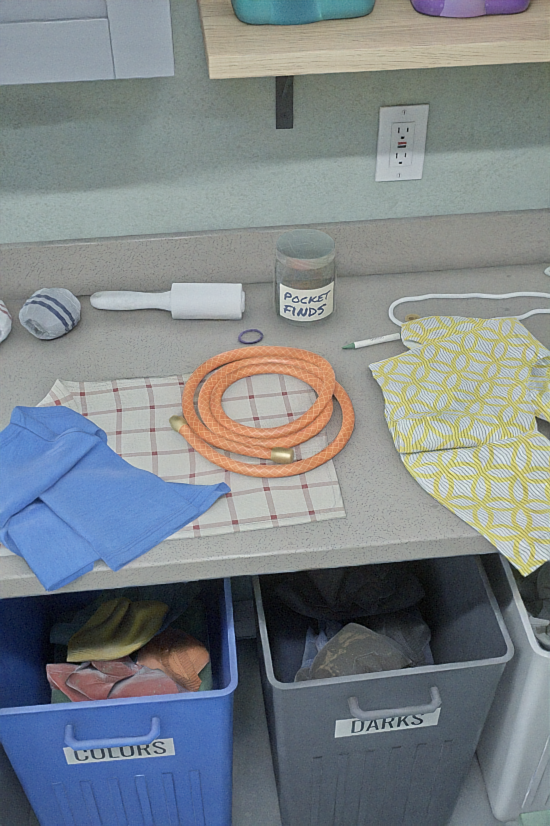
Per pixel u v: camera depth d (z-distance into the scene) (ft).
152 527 3.730
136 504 3.808
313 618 5.943
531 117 4.633
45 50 3.170
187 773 5.055
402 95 4.488
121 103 4.363
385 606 5.661
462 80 4.474
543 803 5.828
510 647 4.721
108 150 4.501
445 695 4.835
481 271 5.068
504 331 4.512
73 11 3.125
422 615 6.242
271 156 4.613
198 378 4.361
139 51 3.206
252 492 3.887
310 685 4.572
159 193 4.672
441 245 4.974
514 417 4.060
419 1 3.655
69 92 4.304
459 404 4.178
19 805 5.752
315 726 4.872
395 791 5.489
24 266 4.781
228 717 4.736
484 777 6.127
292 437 4.059
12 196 4.597
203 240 4.799
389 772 5.305
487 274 5.047
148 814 5.315
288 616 5.956
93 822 5.320
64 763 4.867
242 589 6.681
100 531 3.695
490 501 3.840
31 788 5.011
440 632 5.857
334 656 5.175
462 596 5.379
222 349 4.593
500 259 5.071
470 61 3.526
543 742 5.300
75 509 3.769
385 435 4.145
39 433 4.038
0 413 4.266
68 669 5.321
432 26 3.606
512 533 3.723
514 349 4.432
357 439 4.128
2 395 4.356
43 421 4.091
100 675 5.134
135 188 4.641
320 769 5.175
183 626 5.906
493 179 4.827
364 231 4.869
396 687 4.720
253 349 4.515
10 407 4.295
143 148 4.514
